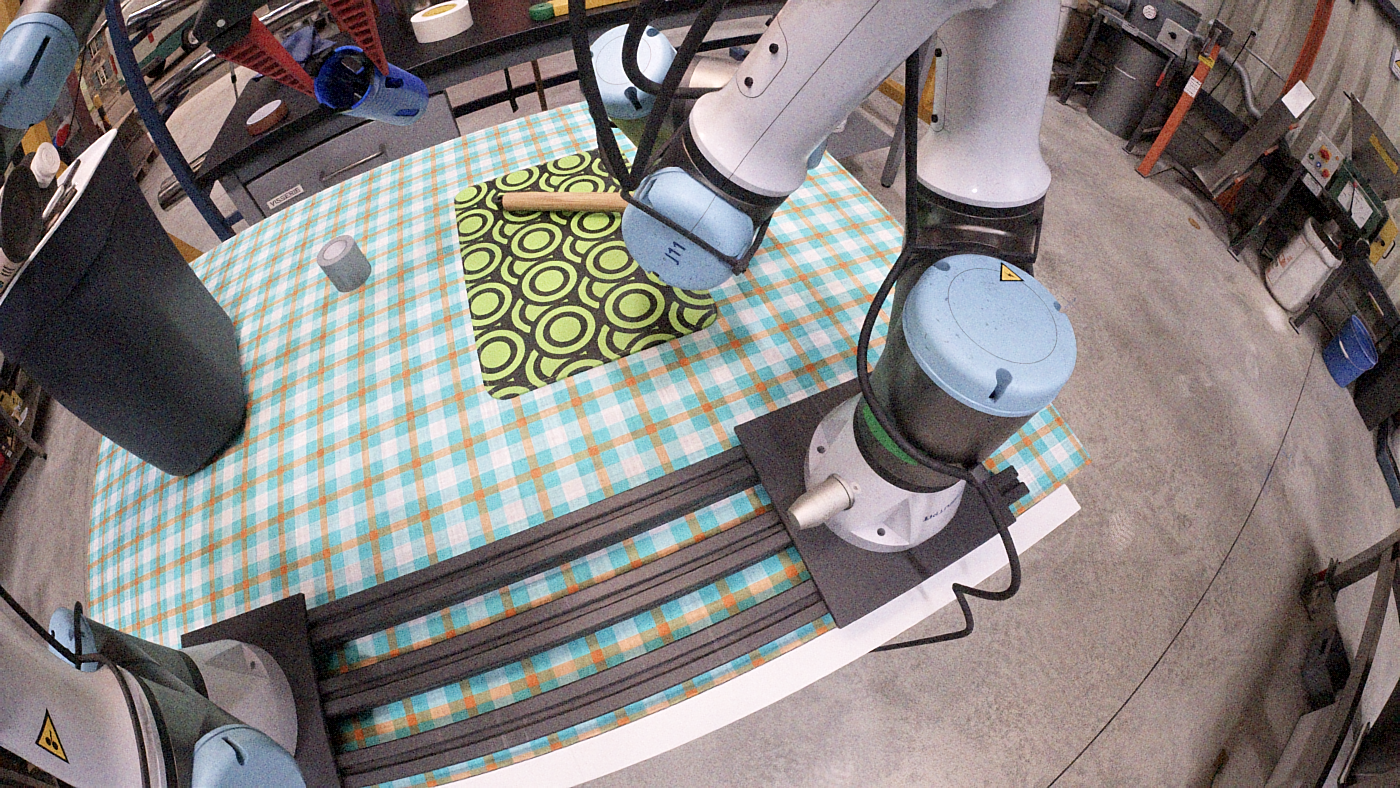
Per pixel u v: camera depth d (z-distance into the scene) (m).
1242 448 1.265
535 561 0.355
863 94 0.169
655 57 0.266
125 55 0.562
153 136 0.879
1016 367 0.200
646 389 0.471
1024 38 0.178
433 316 0.511
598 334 0.497
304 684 0.281
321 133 0.723
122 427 0.276
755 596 0.378
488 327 0.499
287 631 0.300
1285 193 1.429
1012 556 0.252
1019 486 0.397
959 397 0.212
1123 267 1.685
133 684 0.097
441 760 0.274
